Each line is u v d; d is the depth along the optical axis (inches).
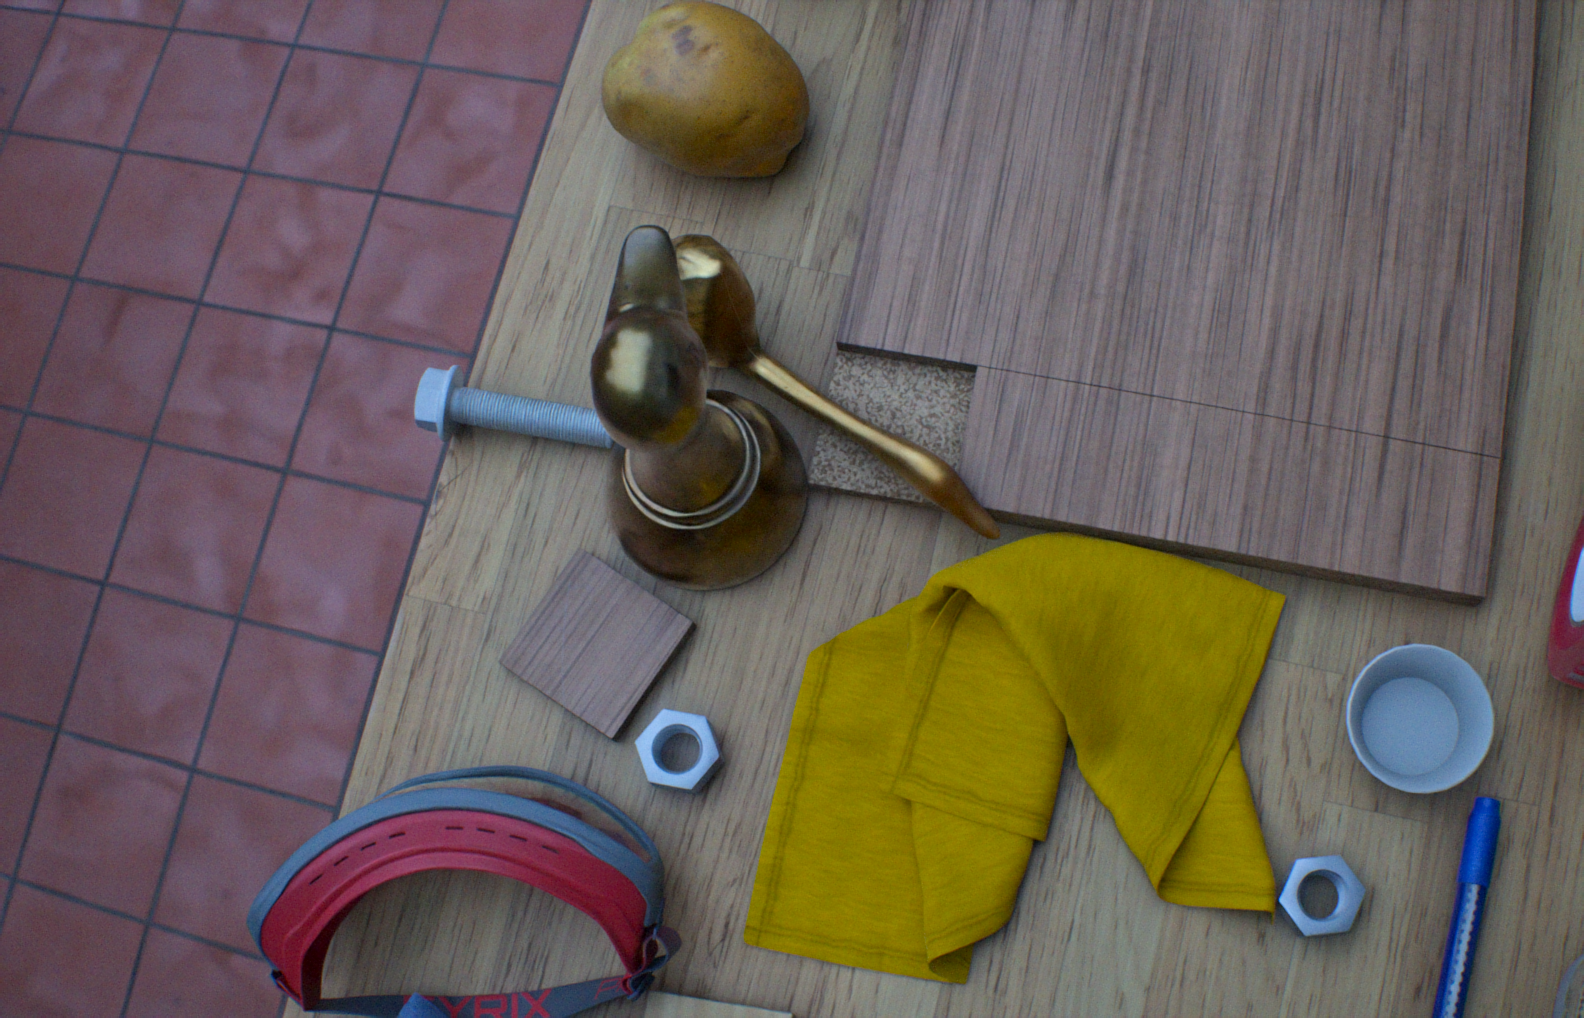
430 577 31.03
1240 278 30.17
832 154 32.33
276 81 74.16
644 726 29.96
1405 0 31.24
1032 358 30.18
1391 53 30.99
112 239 73.04
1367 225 30.18
